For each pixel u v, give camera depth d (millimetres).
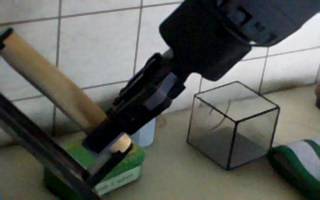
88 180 754
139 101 690
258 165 1034
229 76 1151
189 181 986
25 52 714
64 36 967
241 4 674
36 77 721
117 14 991
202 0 708
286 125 1130
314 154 1019
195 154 1039
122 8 990
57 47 970
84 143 745
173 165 1011
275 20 681
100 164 761
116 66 1033
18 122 772
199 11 696
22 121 789
